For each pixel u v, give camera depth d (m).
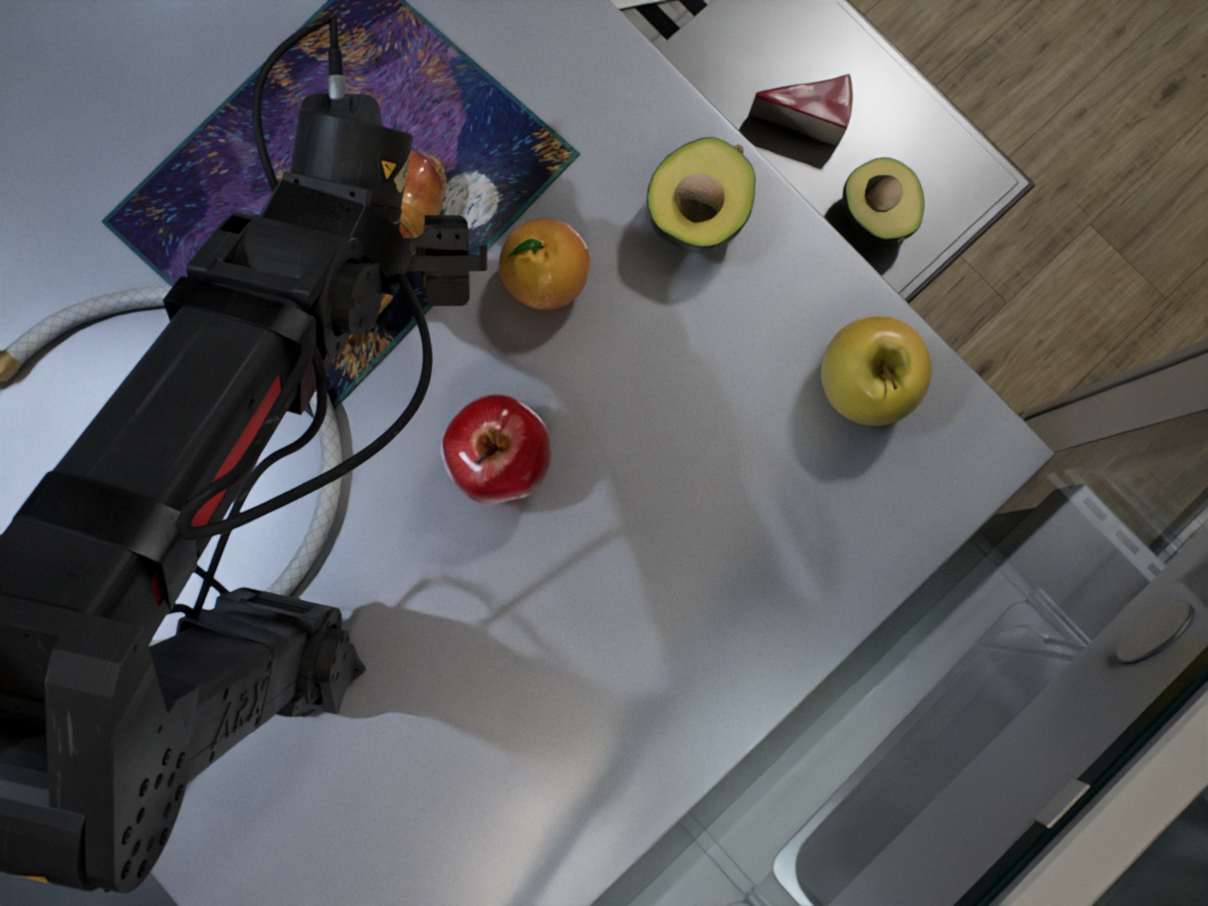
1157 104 1.908
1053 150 1.893
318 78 0.803
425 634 0.748
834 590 0.756
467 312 0.781
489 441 0.710
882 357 0.723
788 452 0.770
